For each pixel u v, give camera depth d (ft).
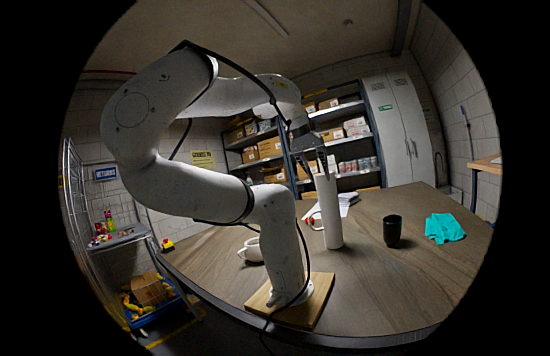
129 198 3.742
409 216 1.886
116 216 3.120
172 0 1.376
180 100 0.463
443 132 4.153
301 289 1.050
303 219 3.316
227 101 0.884
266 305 0.938
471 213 0.915
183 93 0.467
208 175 0.742
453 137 3.392
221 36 3.534
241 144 8.322
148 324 1.663
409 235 1.439
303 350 1.601
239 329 2.360
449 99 2.916
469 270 0.350
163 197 0.557
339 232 1.827
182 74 0.447
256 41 4.234
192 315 2.671
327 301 0.984
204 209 0.689
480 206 1.783
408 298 0.624
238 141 7.722
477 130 1.739
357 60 5.701
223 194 0.754
